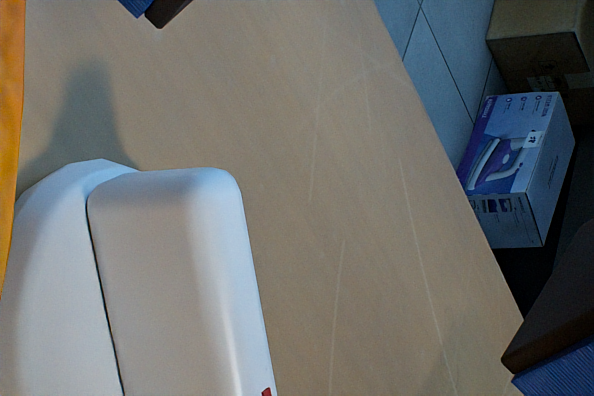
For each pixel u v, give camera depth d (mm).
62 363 149
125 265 153
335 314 224
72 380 151
